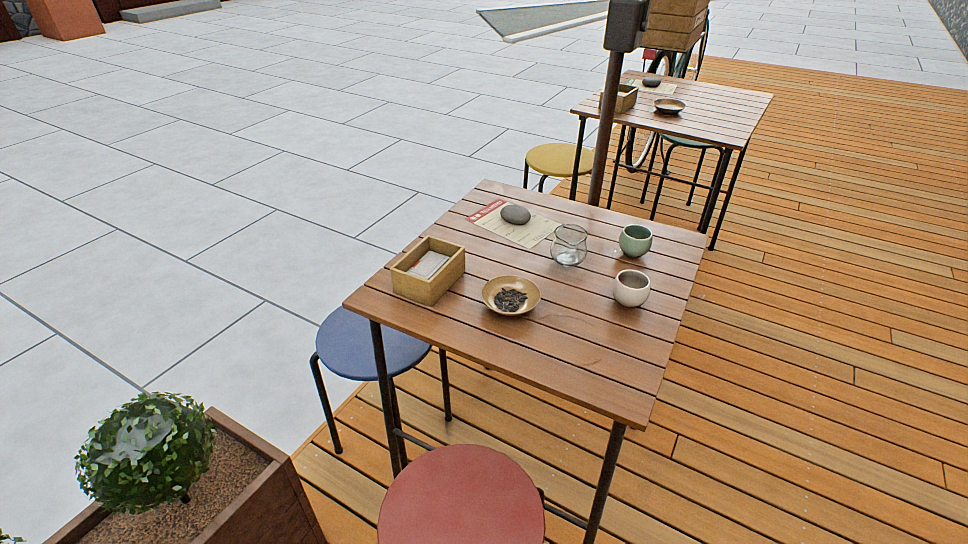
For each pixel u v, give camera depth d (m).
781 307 2.011
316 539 1.217
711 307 2.010
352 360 1.182
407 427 1.561
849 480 1.428
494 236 1.117
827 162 3.066
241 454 1.059
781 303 2.030
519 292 0.947
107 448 0.795
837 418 1.594
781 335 1.886
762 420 1.587
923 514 1.351
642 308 0.932
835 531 1.316
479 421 1.580
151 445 0.806
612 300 0.947
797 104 3.874
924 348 1.836
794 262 2.252
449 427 1.562
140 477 0.797
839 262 2.253
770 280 2.149
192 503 0.975
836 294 2.077
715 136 1.565
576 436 1.538
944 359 1.797
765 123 3.563
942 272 2.198
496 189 1.288
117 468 0.785
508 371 0.811
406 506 0.906
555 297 0.953
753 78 4.390
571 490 1.401
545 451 1.497
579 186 2.809
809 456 1.487
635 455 1.488
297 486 1.075
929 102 3.921
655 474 1.440
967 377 1.729
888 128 3.499
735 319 1.955
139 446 0.801
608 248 1.082
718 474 1.441
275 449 1.030
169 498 0.833
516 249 1.078
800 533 1.311
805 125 3.535
